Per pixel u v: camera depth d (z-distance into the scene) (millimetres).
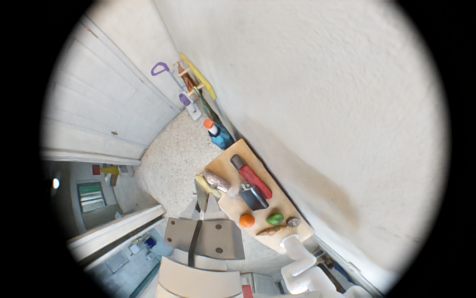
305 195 230
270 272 950
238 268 1029
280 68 73
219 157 482
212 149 1482
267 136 226
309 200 221
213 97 442
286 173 274
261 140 289
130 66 232
